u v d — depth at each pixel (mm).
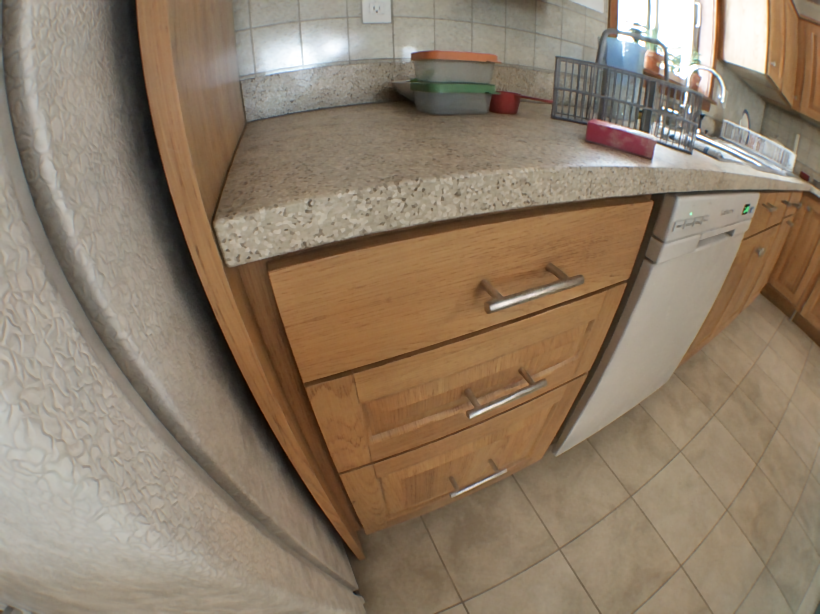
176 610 162
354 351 355
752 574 480
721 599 472
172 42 123
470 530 825
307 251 293
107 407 96
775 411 932
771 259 1175
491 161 280
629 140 361
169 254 202
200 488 156
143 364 135
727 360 1214
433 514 869
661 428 1006
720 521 676
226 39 375
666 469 879
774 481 697
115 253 124
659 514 765
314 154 317
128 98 138
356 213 237
